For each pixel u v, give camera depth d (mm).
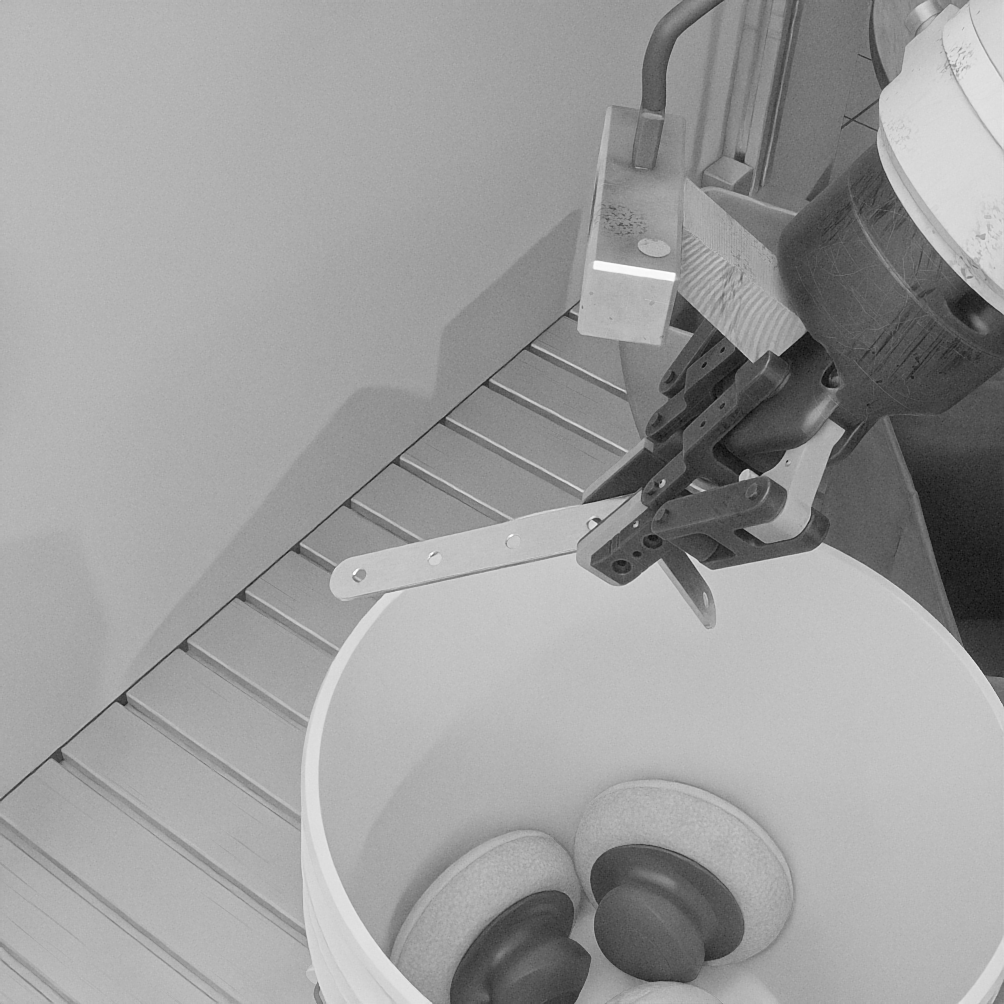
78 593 997
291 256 1021
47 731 1039
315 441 1155
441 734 805
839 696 777
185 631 1126
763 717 823
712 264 455
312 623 1147
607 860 872
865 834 802
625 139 471
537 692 829
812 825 842
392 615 705
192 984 944
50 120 790
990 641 1146
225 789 1043
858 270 436
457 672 781
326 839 613
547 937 868
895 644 728
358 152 1030
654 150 455
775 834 871
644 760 880
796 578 752
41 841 1008
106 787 1047
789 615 769
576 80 1231
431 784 826
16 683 986
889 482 910
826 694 784
